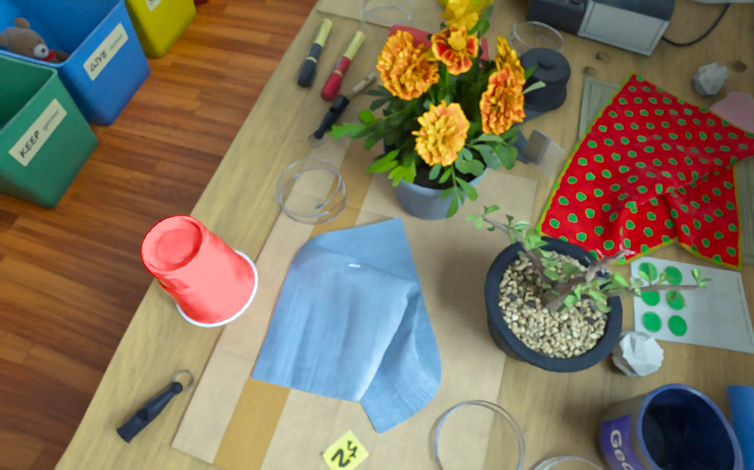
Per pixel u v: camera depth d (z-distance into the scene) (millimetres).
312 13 728
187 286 421
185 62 1742
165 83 1691
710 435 357
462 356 465
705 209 538
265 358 466
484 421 436
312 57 653
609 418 406
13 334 1241
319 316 484
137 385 459
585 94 633
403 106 438
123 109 1632
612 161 574
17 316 1266
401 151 488
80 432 436
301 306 490
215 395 451
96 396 453
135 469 421
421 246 524
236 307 483
